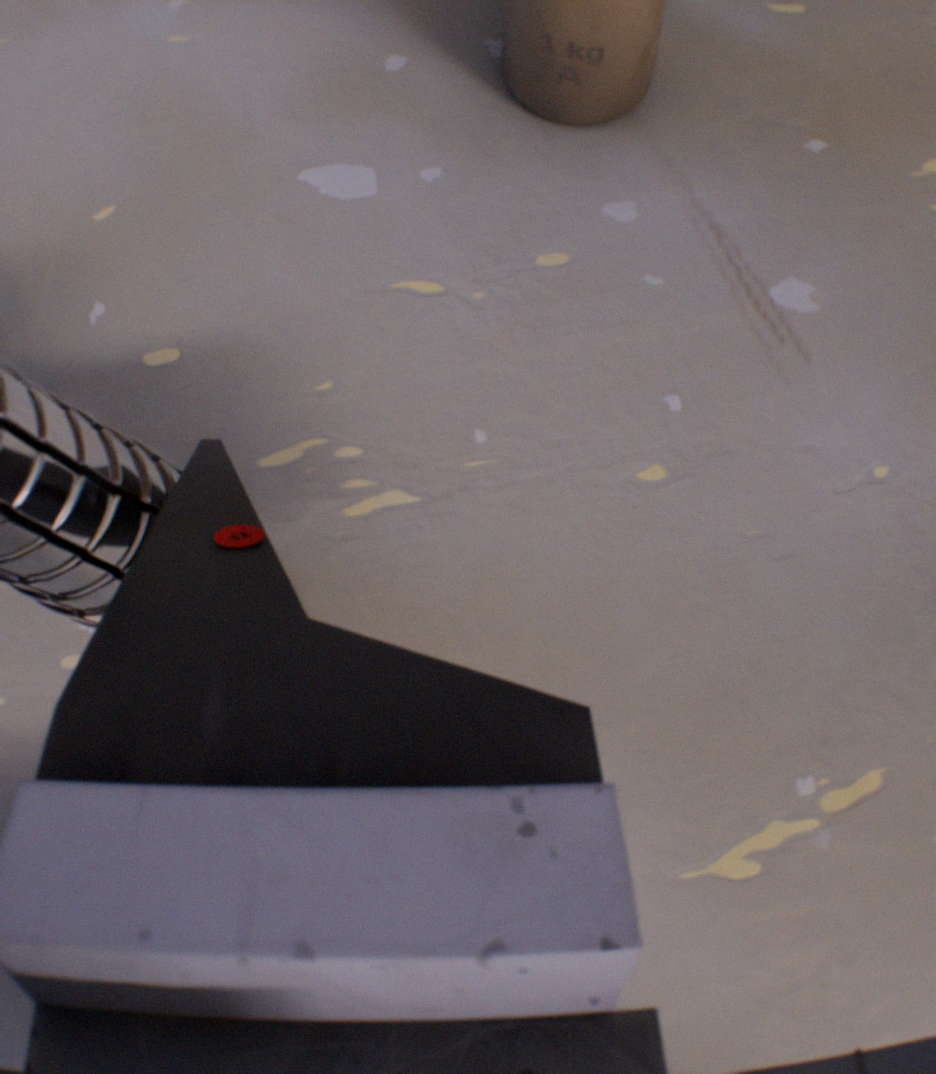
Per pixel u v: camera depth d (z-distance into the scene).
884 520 0.164
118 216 0.183
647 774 0.155
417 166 0.183
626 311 0.174
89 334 0.177
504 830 0.054
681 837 0.153
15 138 0.189
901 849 0.150
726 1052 0.144
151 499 0.100
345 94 0.187
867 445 0.167
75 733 0.061
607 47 0.159
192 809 0.054
